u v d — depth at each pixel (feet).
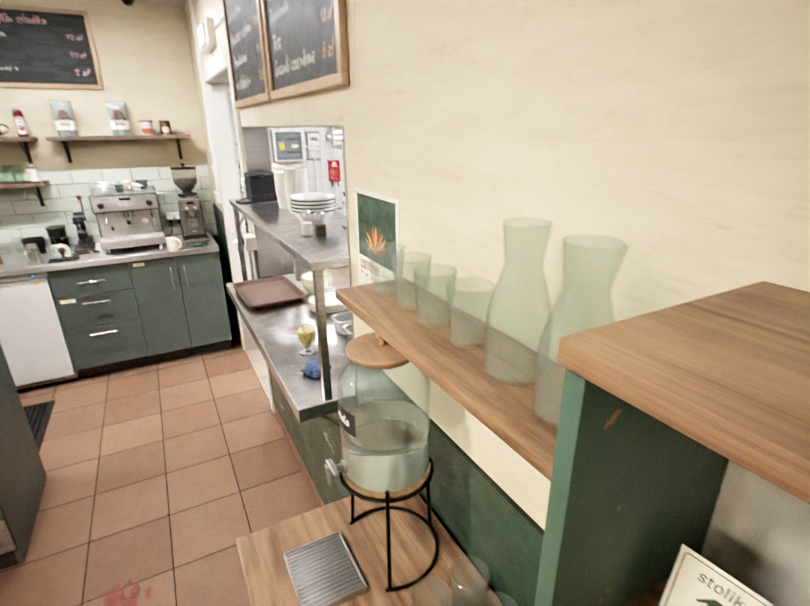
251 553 3.261
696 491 1.427
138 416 9.956
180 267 11.548
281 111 5.521
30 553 6.762
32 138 10.503
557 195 1.994
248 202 7.481
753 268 1.378
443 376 2.010
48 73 10.752
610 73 1.676
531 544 2.601
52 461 8.631
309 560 3.192
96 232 12.175
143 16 11.264
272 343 6.045
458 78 2.452
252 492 7.851
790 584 1.378
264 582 3.052
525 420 1.703
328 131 22.305
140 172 12.217
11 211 11.233
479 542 3.117
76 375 11.379
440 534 3.397
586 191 1.858
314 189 22.860
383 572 3.112
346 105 3.804
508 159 2.223
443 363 2.117
